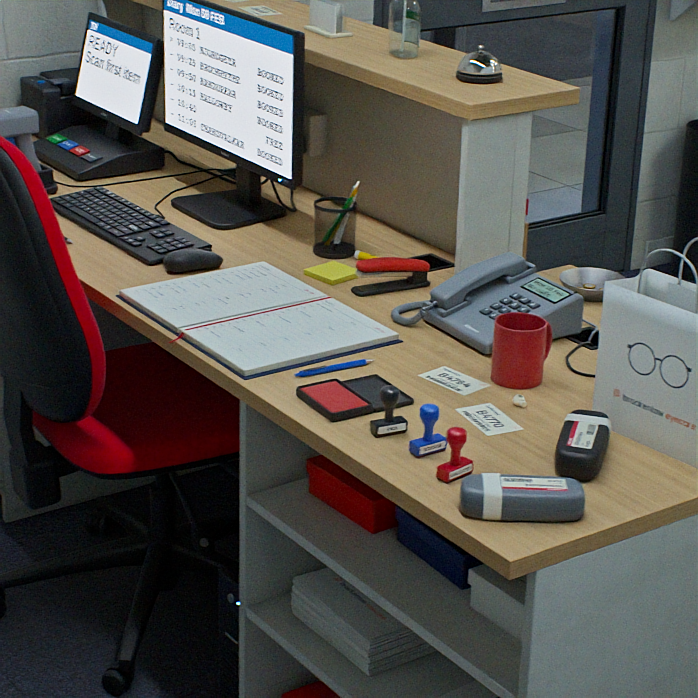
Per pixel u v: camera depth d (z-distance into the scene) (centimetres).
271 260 304.9
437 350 266.2
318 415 241.6
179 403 308.0
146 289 284.9
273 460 268.1
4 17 377.7
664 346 228.0
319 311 277.3
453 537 212.4
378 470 225.4
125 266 299.7
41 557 348.2
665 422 230.9
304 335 267.0
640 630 223.2
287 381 252.9
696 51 512.7
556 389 252.8
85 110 377.4
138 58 349.5
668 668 229.8
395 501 222.1
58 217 325.3
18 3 378.5
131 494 375.8
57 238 273.6
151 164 356.0
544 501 211.1
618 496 220.2
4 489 358.8
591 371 259.8
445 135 305.7
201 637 321.0
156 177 351.5
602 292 286.8
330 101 335.1
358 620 259.3
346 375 255.7
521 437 236.5
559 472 224.3
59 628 322.8
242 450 264.9
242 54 314.2
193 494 376.6
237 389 252.8
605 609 217.3
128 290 284.2
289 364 257.9
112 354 329.2
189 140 338.0
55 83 372.4
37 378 286.5
